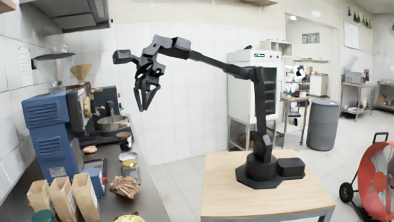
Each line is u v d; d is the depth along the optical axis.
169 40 0.549
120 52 0.468
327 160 2.308
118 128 1.315
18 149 0.657
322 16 3.236
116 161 0.989
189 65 2.398
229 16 2.451
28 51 0.823
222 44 2.509
